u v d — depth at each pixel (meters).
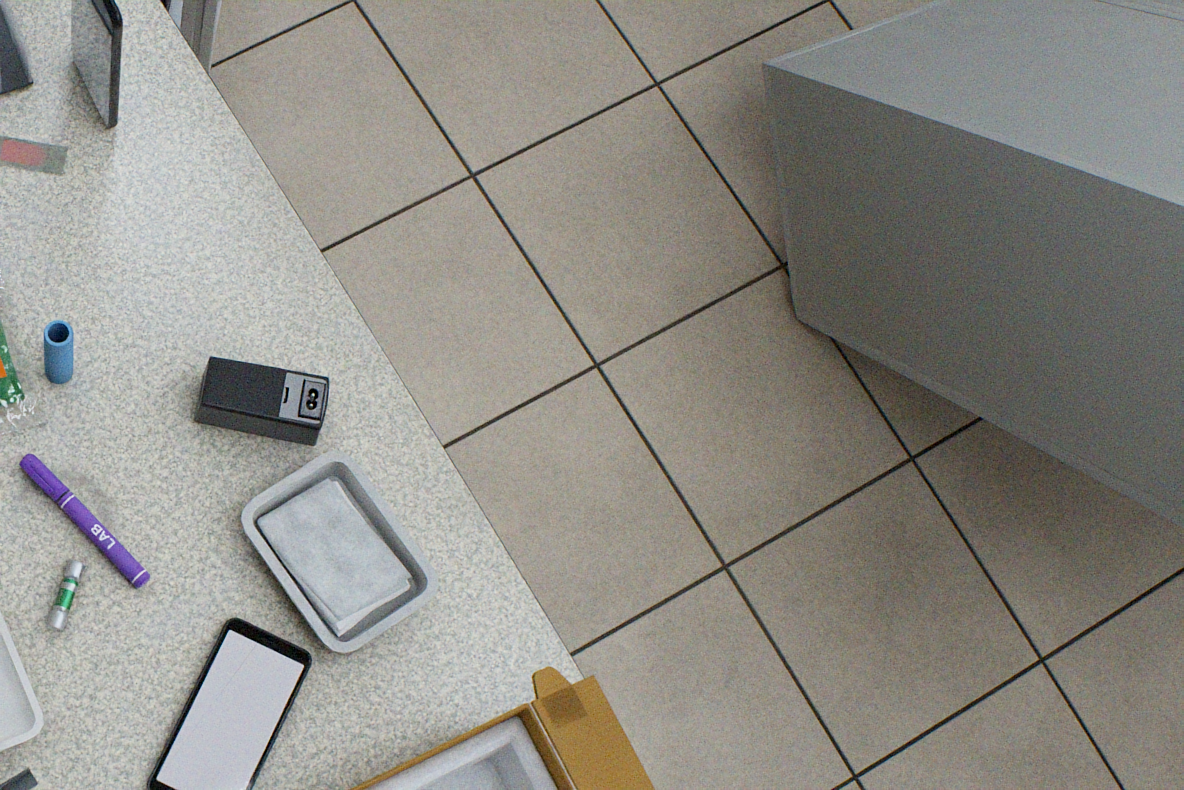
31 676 1.395
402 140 2.461
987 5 2.190
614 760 1.285
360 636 1.369
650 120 2.466
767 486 2.323
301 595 1.378
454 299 2.397
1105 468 1.861
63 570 1.417
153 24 1.544
